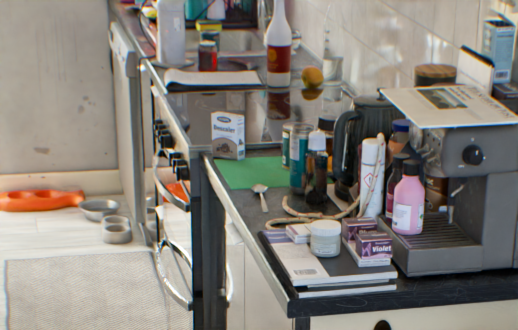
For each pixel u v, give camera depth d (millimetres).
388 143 2932
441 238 2617
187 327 4164
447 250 2561
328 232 2549
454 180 2704
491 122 2422
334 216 2853
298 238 2639
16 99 5618
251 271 2909
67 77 5632
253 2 5087
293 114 3706
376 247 2520
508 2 2805
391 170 2822
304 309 2475
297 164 3017
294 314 2474
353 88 4058
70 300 4718
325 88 4008
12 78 5577
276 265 2542
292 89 3983
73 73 5631
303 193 3047
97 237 5363
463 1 3061
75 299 4728
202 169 3404
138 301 4723
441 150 2489
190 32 4845
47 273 4958
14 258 5115
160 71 4232
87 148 5783
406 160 2597
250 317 2971
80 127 5736
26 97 5624
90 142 5775
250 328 2984
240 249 3025
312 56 4506
